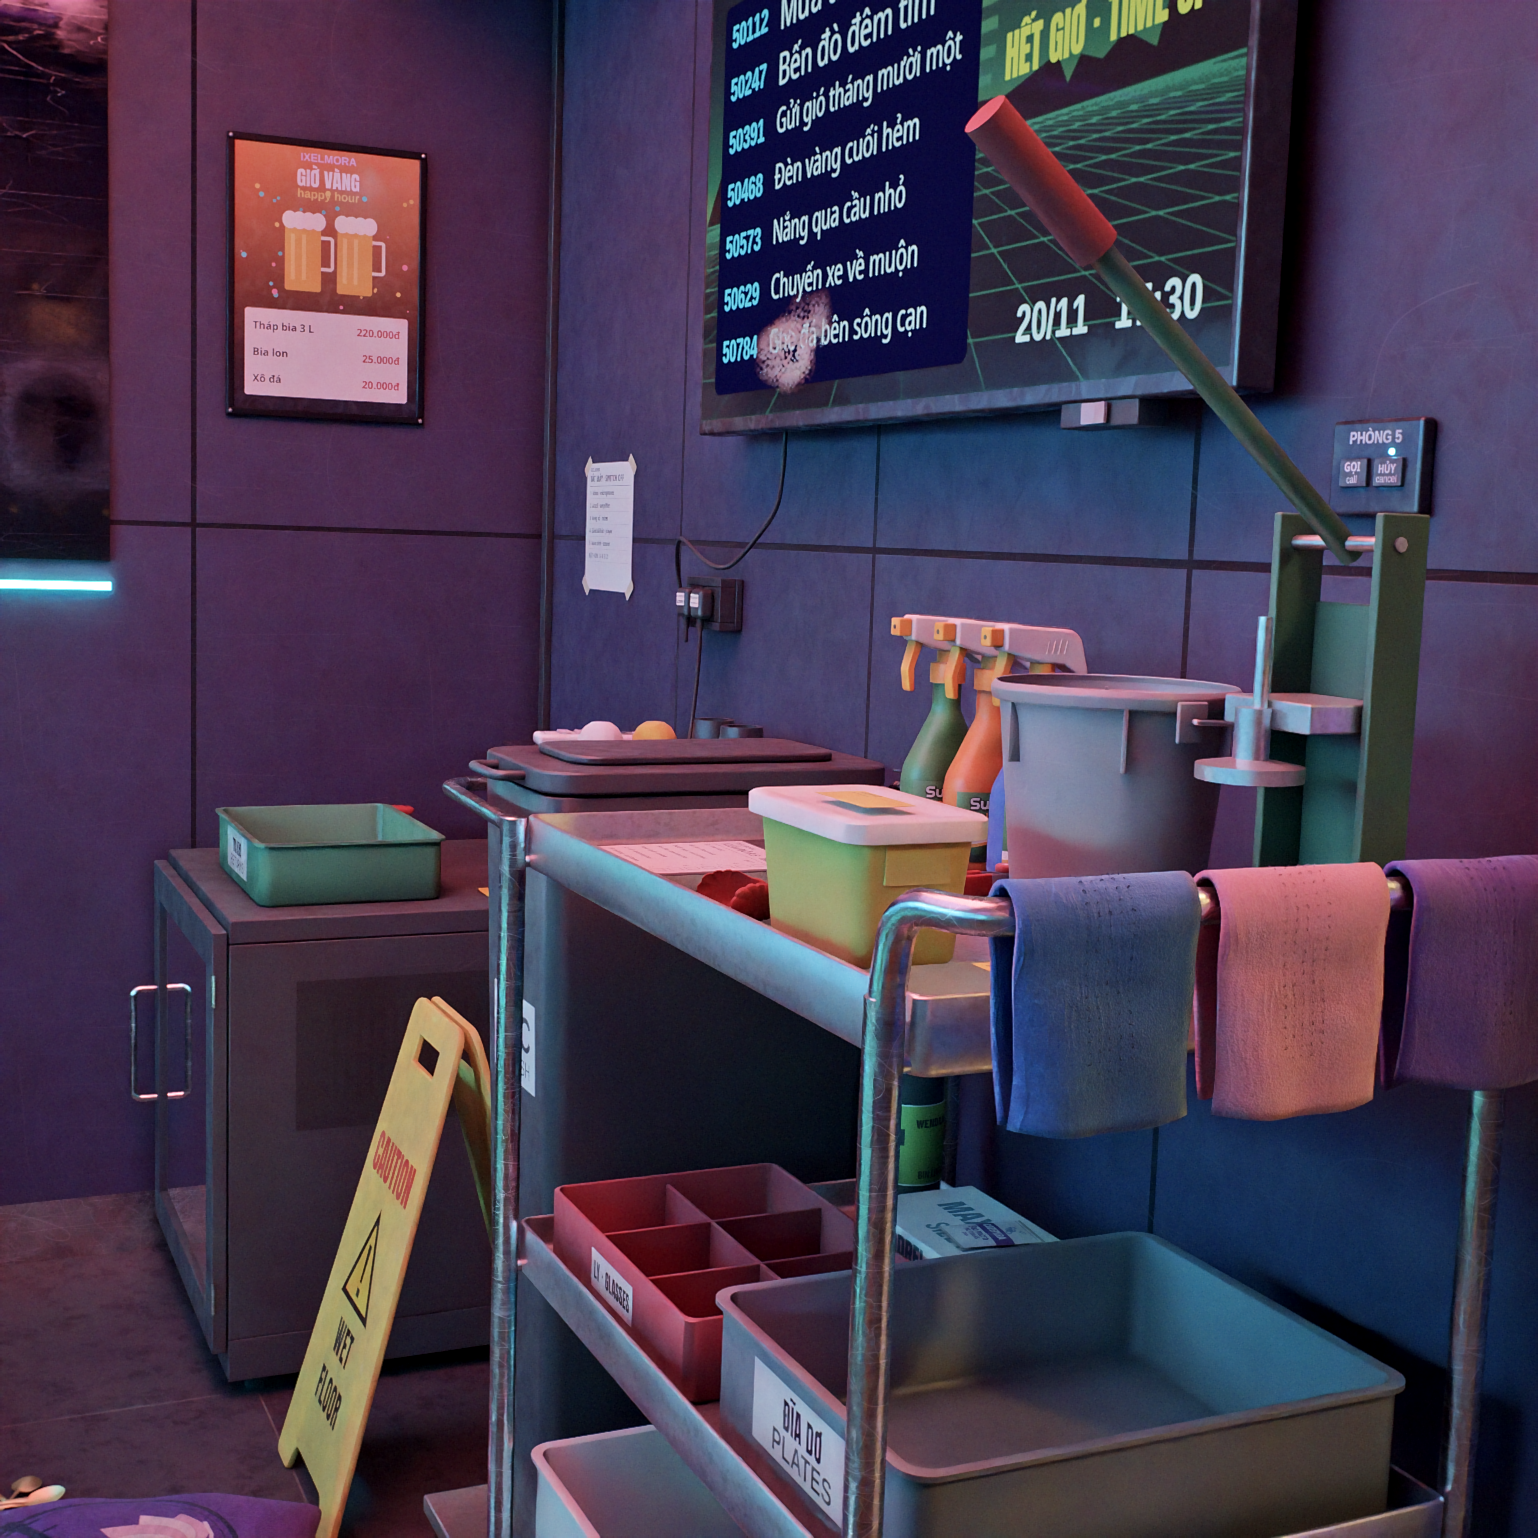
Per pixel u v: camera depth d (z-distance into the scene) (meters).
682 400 2.786
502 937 1.779
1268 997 1.119
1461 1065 1.190
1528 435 1.364
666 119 2.823
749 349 2.386
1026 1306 1.581
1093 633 1.856
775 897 1.423
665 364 2.843
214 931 2.606
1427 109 1.447
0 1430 2.577
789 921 1.405
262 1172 2.660
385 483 3.246
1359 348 1.517
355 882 2.736
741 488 2.602
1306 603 1.351
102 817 3.123
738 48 2.401
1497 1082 1.204
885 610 2.237
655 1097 1.934
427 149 3.208
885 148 2.059
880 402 2.081
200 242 3.079
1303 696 1.320
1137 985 1.084
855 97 2.119
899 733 2.211
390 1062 2.716
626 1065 1.916
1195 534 1.710
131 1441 2.559
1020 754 1.448
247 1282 2.670
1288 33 1.519
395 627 3.282
